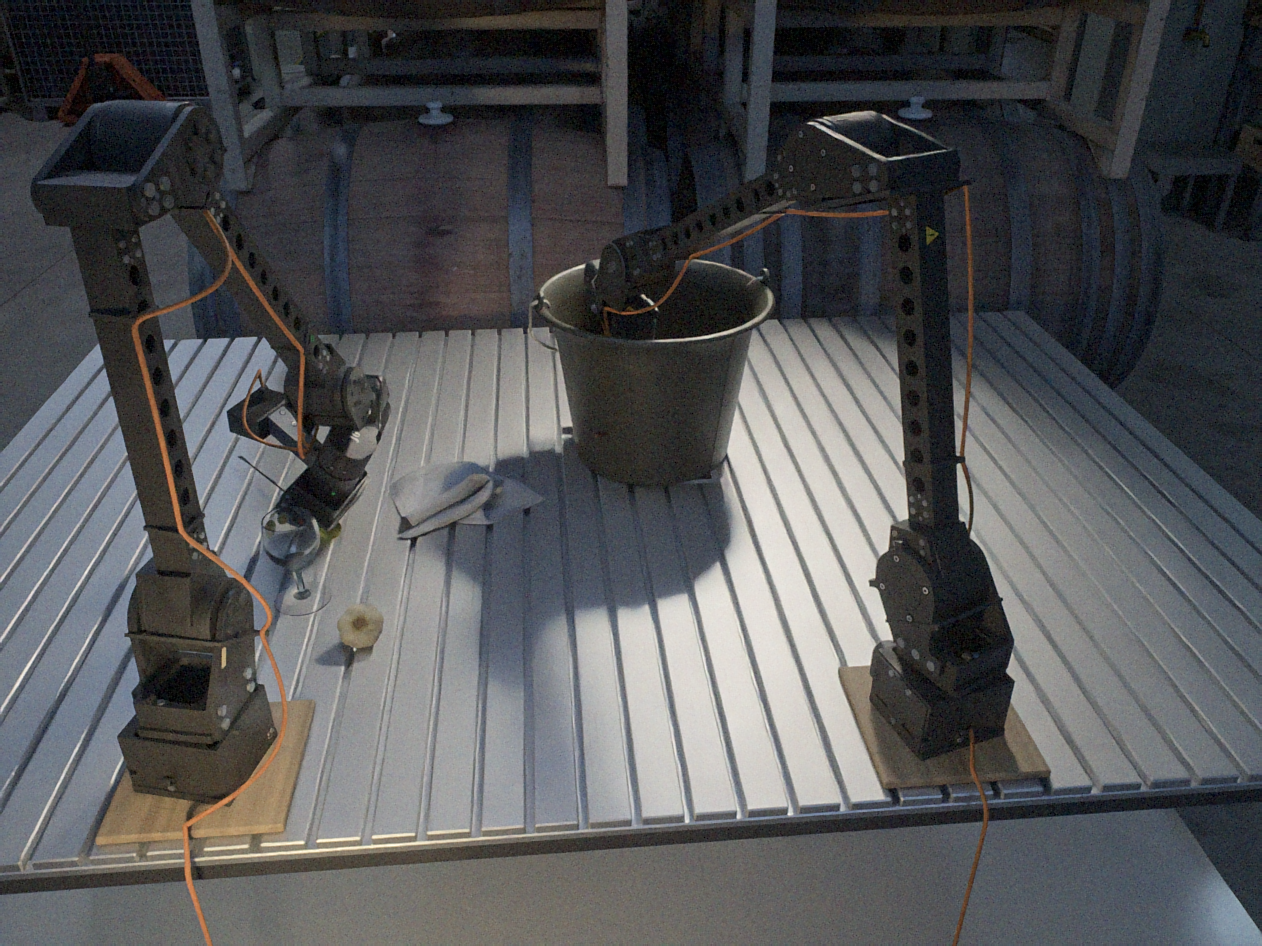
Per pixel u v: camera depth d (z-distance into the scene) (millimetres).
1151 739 997
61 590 1202
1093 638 1135
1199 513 1345
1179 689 1061
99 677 1073
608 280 1271
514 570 1236
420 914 1381
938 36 6600
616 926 1365
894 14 2010
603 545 1303
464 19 2164
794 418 1577
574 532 1307
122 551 1270
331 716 1024
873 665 1014
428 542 1287
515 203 1977
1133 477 1425
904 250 883
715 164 2106
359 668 1085
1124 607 1174
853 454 1481
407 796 935
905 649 963
